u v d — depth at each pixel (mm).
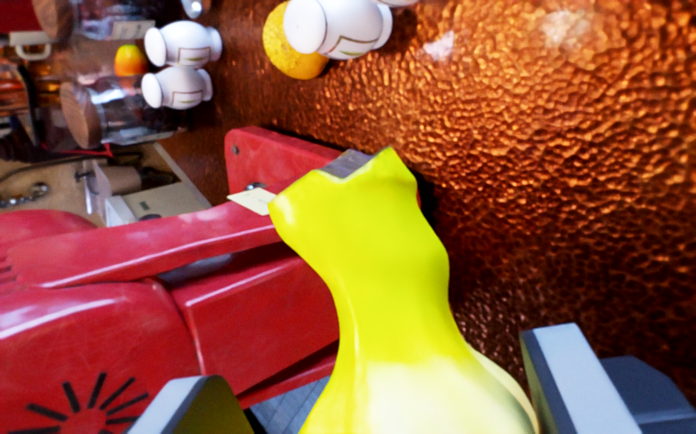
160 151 1357
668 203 270
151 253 296
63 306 258
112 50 803
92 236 317
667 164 263
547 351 54
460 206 381
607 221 299
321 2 326
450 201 386
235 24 517
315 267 60
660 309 293
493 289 385
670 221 272
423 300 58
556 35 283
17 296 256
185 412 61
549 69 293
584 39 272
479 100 336
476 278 394
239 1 498
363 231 56
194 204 1830
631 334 312
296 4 328
